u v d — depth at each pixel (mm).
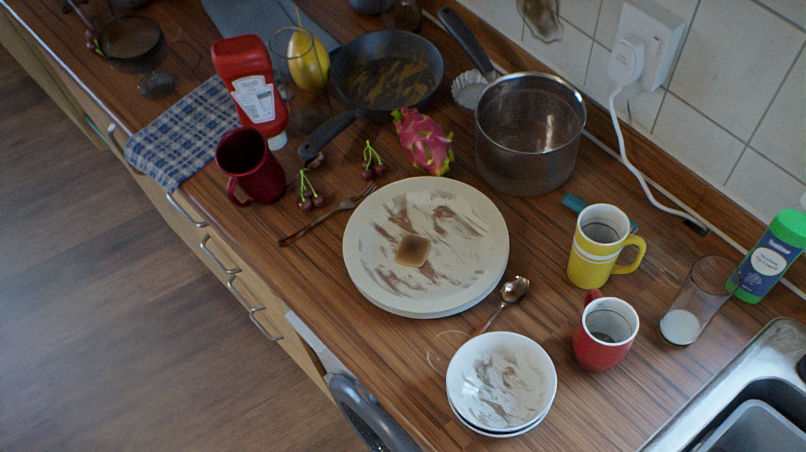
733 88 731
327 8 1076
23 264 1978
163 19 1069
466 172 936
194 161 943
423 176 885
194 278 1953
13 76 2295
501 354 764
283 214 909
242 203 897
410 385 803
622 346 727
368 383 808
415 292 829
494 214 861
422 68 1013
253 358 1845
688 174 861
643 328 832
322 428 1759
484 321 822
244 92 850
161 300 1923
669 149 867
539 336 829
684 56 752
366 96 990
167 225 2032
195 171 938
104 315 1905
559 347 822
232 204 916
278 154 952
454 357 723
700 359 814
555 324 836
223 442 1745
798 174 742
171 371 1830
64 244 2006
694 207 893
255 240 891
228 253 1168
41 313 1909
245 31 1035
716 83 744
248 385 1811
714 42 711
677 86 789
